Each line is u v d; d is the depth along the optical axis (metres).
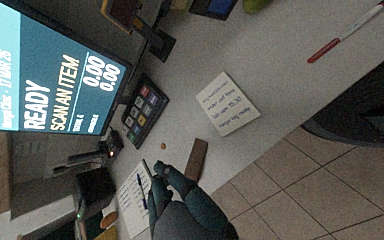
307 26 0.183
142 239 0.414
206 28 0.289
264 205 0.804
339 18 0.164
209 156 0.274
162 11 0.379
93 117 0.348
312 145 0.678
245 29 0.236
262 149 0.213
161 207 0.094
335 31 0.166
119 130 0.541
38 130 0.296
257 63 0.222
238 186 0.904
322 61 0.173
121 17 0.199
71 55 0.236
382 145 0.429
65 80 0.258
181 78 0.331
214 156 0.266
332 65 0.167
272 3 0.211
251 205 0.849
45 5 0.268
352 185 0.591
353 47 0.157
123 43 0.420
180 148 0.325
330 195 0.632
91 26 0.322
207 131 0.279
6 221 1.261
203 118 0.286
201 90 0.292
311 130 0.581
